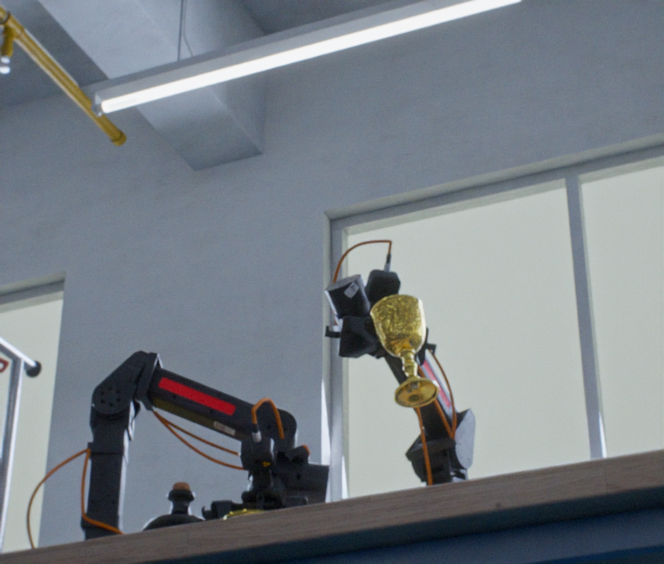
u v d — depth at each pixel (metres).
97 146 6.147
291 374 5.242
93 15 5.050
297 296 5.387
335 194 5.532
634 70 5.250
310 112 5.766
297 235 5.515
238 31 5.770
